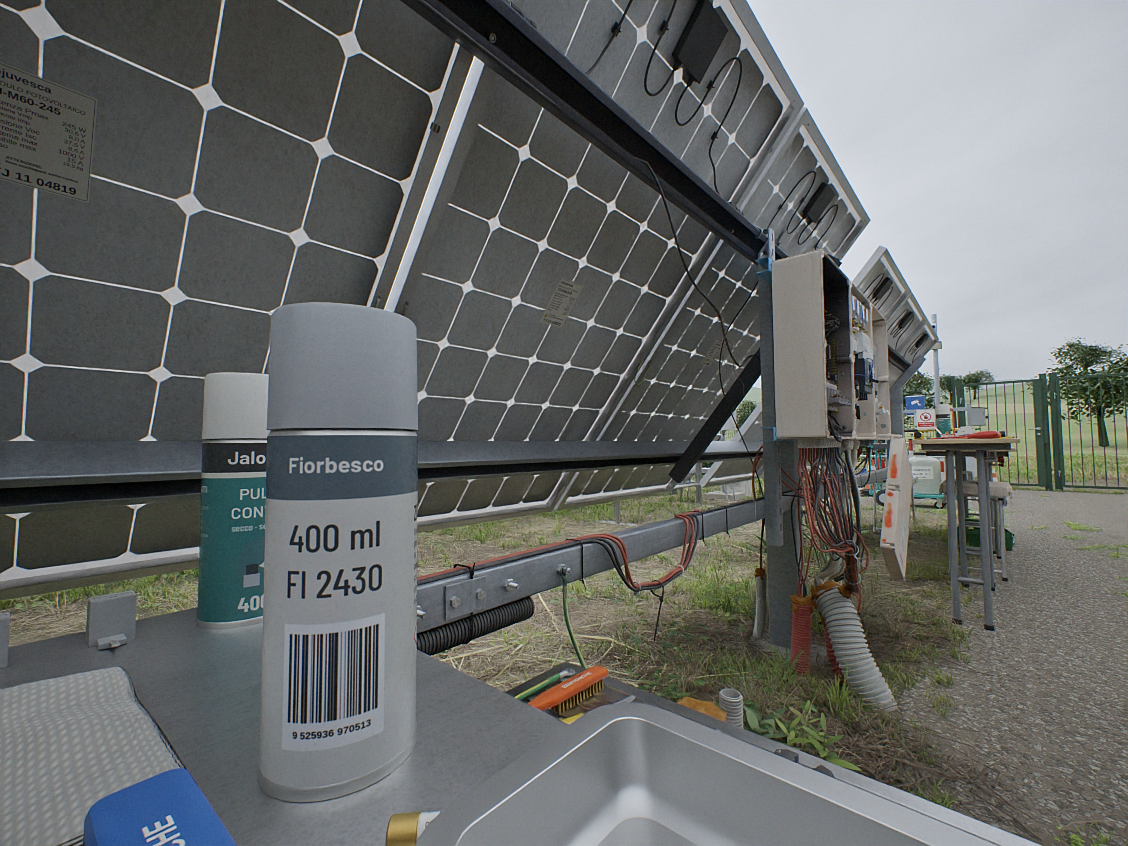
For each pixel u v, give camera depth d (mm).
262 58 720
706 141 1353
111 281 772
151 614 2508
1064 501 6797
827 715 1446
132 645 346
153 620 395
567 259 1310
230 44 693
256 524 386
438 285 1122
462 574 693
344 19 748
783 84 1344
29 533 928
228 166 771
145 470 856
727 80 1267
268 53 721
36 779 199
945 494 3196
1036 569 3212
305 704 192
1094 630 2181
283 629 196
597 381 1750
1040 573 3115
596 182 1213
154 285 808
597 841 166
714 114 1311
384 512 208
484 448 1466
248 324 930
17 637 2236
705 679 1645
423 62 842
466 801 148
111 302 788
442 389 1326
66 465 797
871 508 6051
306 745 192
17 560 945
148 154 711
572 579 860
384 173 911
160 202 750
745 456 3058
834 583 1723
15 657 330
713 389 2401
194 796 146
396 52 811
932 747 1343
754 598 2480
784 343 1437
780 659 1665
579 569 875
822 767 498
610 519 5486
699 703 995
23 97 616
